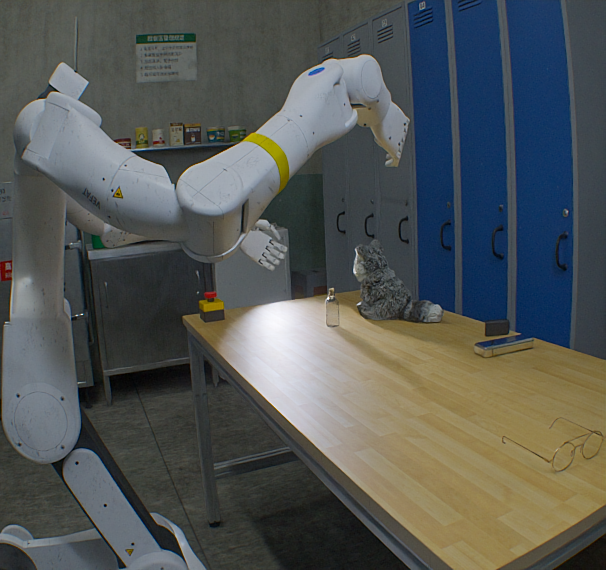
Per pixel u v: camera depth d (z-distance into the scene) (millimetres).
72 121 720
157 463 2527
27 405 911
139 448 2681
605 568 1521
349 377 1254
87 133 720
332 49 2889
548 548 621
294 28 3906
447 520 693
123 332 3222
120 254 3126
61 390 936
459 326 1607
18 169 861
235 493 2262
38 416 921
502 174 1859
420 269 2386
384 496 766
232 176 721
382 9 3198
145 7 3452
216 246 733
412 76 2269
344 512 2091
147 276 3242
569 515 659
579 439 862
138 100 3533
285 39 3890
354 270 1814
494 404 1047
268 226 1634
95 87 3400
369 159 2676
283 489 2283
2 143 3188
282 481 2349
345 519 2043
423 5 2124
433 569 633
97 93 3412
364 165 2726
